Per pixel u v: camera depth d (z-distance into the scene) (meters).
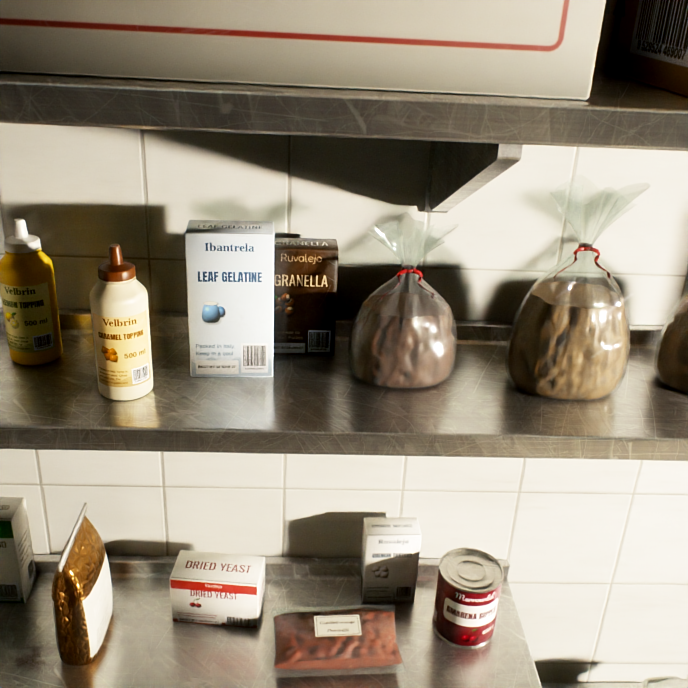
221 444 0.956
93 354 1.110
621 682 1.569
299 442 0.960
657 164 1.124
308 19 0.654
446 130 0.669
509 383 1.092
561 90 0.683
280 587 1.364
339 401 1.024
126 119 0.654
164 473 1.313
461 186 0.896
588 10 0.656
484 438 0.968
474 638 1.253
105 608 1.221
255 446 0.960
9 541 1.245
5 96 0.642
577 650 1.526
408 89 0.680
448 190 0.978
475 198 1.134
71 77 0.667
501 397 1.055
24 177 1.095
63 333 1.166
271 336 1.049
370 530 1.294
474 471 1.337
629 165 1.123
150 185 1.107
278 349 1.131
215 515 1.354
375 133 0.667
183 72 0.669
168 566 1.367
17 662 1.193
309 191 1.120
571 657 1.533
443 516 1.375
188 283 1.006
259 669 1.203
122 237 1.137
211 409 0.990
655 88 0.797
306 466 1.319
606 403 1.054
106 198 1.112
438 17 0.656
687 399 1.075
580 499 1.371
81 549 1.161
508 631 1.298
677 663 1.552
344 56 0.667
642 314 1.224
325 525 1.373
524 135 0.673
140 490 1.326
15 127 1.066
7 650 1.213
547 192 1.135
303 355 1.140
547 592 1.459
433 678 1.204
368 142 1.094
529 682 1.206
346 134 0.668
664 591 1.470
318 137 1.088
